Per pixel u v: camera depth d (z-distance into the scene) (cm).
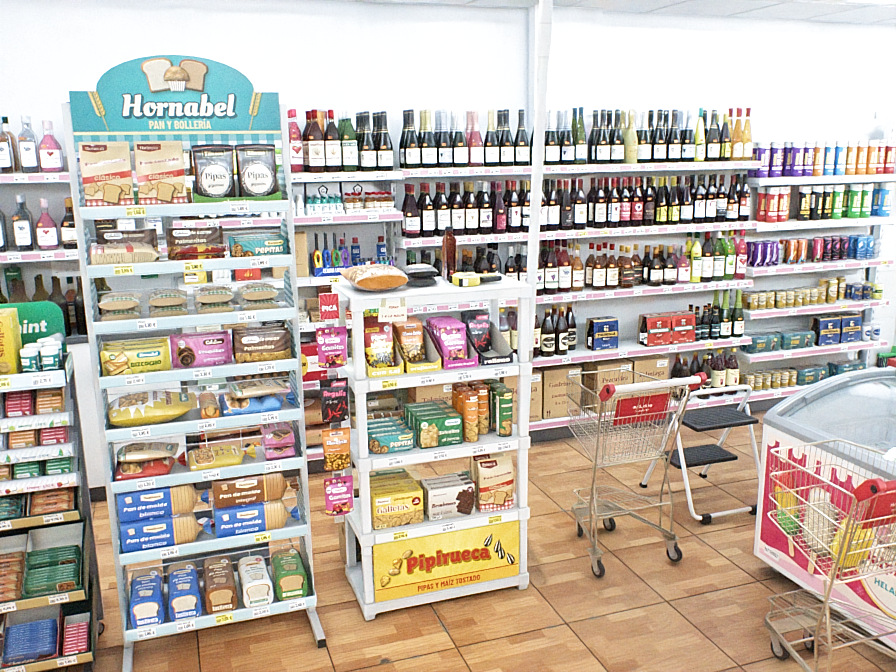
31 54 412.0
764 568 356.8
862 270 596.6
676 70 531.8
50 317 282.4
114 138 263.5
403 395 499.1
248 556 324.0
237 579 314.5
